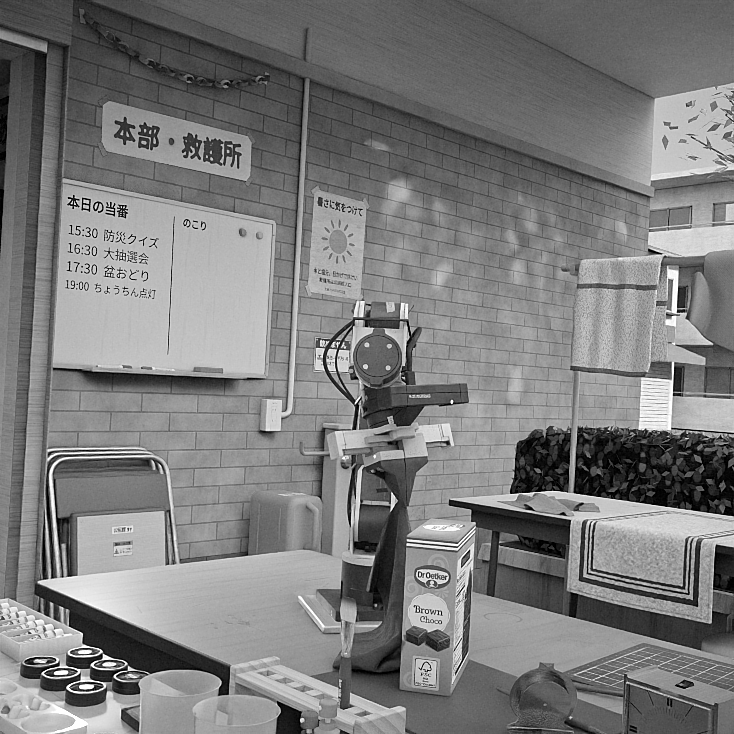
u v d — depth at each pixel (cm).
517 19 455.7
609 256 536.0
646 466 339.2
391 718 86.7
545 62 488.4
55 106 293.1
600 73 524.9
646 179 563.1
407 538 108.9
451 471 444.1
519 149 470.0
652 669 88.3
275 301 367.2
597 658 127.4
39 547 291.2
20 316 296.4
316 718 82.5
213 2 344.0
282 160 367.8
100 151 313.6
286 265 370.6
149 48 325.6
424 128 424.5
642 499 336.3
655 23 452.5
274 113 364.4
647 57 498.1
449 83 436.2
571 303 510.6
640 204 558.3
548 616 149.5
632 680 85.3
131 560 300.8
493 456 466.3
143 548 304.3
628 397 554.8
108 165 315.8
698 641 315.7
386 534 122.9
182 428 338.9
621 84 540.5
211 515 348.8
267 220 361.5
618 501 315.6
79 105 308.0
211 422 347.6
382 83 405.7
